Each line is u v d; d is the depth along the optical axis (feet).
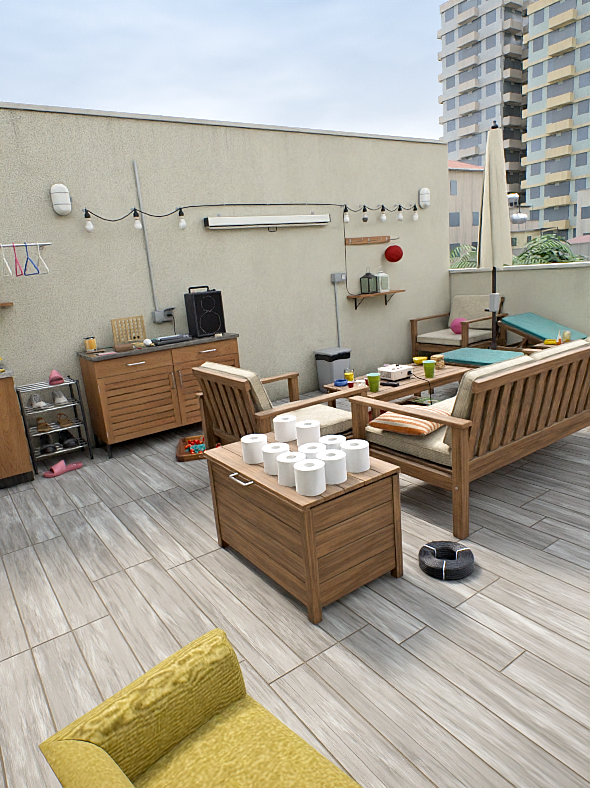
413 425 8.847
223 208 15.545
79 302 13.631
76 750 3.701
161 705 4.150
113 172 13.636
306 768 3.857
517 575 7.145
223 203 15.521
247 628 6.565
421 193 19.909
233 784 3.743
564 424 9.690
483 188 16.383
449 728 4.942
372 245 19.098
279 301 17.156
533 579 7.030
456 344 18.991
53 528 9.751
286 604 6.966
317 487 6.307
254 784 3.729
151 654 6.260
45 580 8.043
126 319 13.991
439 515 8.963
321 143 17.181
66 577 8.076
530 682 5.381
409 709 5.187
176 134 14.426
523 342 17.679
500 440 8.883
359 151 18.123
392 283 19.956
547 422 9.348
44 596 7.628
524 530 8.256
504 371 7.980
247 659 6.043
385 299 19.843
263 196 16.248
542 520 8.506
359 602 6.875
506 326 17.852
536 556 7.540
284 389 17.796
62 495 11.249
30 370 13.204
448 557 7.670
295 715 5.243
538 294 18.832
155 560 8.348
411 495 9.802
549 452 11.238
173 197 14.637
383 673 5.665
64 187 12.774
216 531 9.096
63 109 12.708
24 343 13.036
